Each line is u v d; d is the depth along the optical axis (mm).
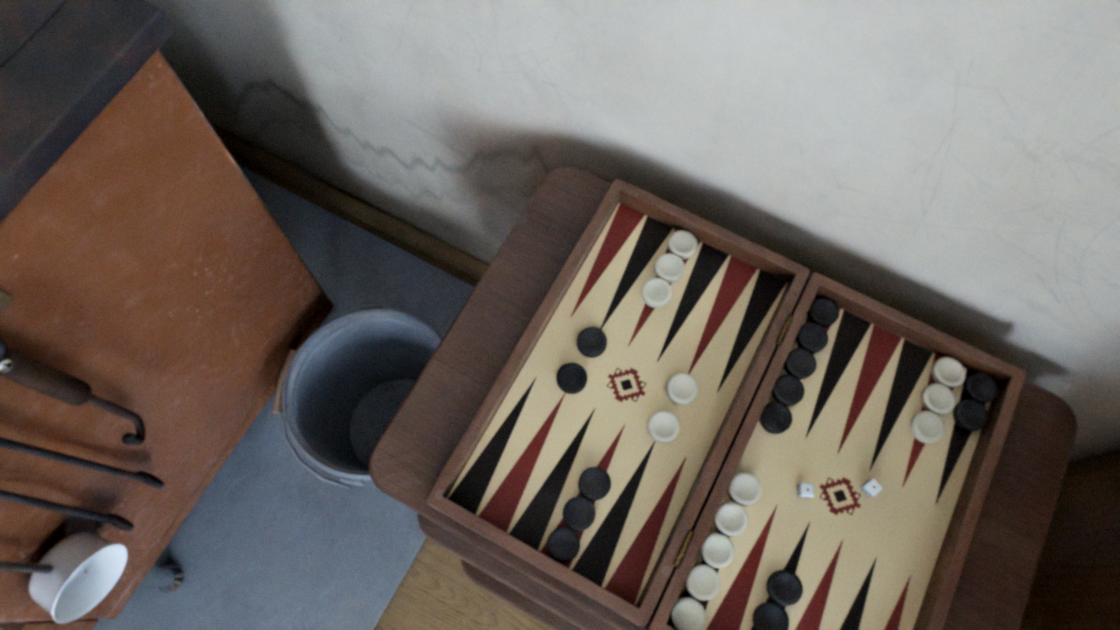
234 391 1001
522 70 745
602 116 744
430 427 679
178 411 900
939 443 674
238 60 1062
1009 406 664
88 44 565
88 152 603
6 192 530
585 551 637
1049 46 456
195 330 854
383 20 793
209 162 741
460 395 690
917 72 519
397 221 1285
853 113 579
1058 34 447
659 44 620
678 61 626
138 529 944
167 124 667
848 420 680
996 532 653
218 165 755
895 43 508
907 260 699
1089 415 766
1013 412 663
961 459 669
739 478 652
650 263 732
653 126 717
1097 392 727
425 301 1319
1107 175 513
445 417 682
